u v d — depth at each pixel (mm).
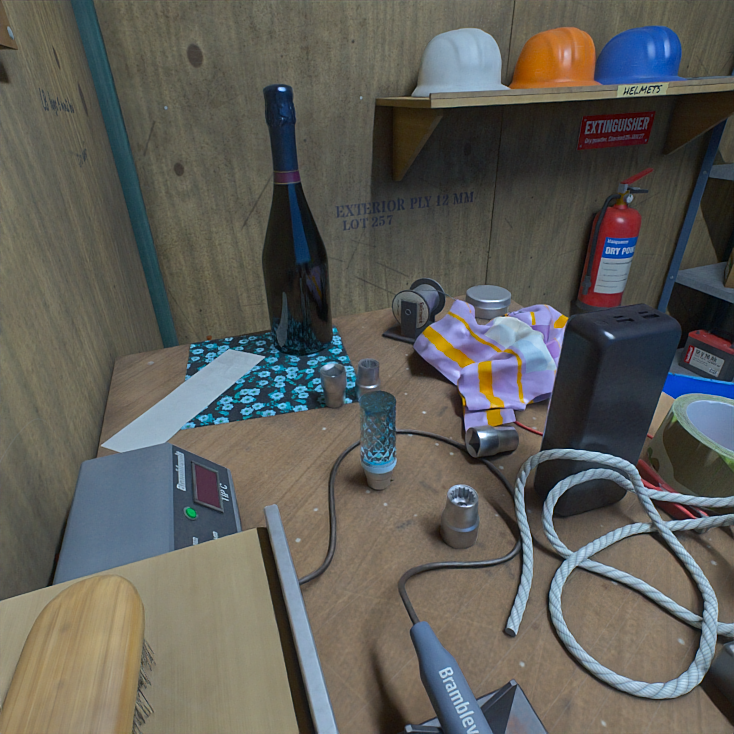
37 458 364
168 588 181
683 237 1837
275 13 1123
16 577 298
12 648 163
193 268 1336
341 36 1190
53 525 368
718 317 2145
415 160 1402
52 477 385
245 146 1235
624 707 283
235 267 1374
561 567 353
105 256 782
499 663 306
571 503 394
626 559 369
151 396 593
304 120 1253
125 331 826
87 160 792
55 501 381
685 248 1840
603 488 397
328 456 486
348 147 1322
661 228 1850
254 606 173
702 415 450
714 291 1769
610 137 1580
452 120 1382
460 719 223
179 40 1087
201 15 1080
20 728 112
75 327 533
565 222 1685
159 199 1226
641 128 1604
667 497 397
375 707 287
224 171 1246
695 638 316
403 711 285
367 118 1302
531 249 1691
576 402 350
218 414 553
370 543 391
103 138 1013
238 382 612
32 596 180
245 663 156
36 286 437
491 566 368
